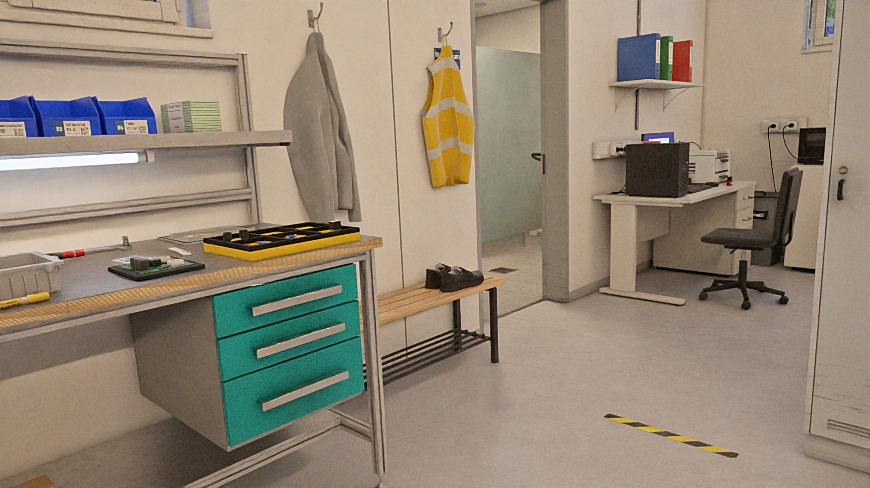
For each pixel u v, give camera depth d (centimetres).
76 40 193.0
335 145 257.2
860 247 196.8
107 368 209.6
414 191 308.9
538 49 686.3
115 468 188.8
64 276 153.3
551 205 423.2
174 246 191.9
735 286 417.8
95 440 209.1
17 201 185.8
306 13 252.9
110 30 199.9
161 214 217.8
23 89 184.1
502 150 602.0
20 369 190.8
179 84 217.9
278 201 252.1
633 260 428.4
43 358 195.1
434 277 304.5
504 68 591.5
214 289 156.7
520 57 608.3
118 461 193.0
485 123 578.8
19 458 193.0
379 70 284.4
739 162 560.1
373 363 199.8
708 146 576.6
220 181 232.8
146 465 189.8
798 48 513.2
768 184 546.3
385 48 285.7
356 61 274.1
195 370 172.2
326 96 252.5
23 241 188.0
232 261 163.2
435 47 309.1
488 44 732.7
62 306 128.0
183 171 222.0
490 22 725.4
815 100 511.0
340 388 190.6
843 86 192.8
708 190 438.5
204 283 150.4
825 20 508.6
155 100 212.4
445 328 336.9
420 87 304.7
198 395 173.6
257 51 238.6
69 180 195.5
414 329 318.9
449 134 315.7
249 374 166.8
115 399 212.6
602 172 447.9
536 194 652.7
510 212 621.9
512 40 708.2
